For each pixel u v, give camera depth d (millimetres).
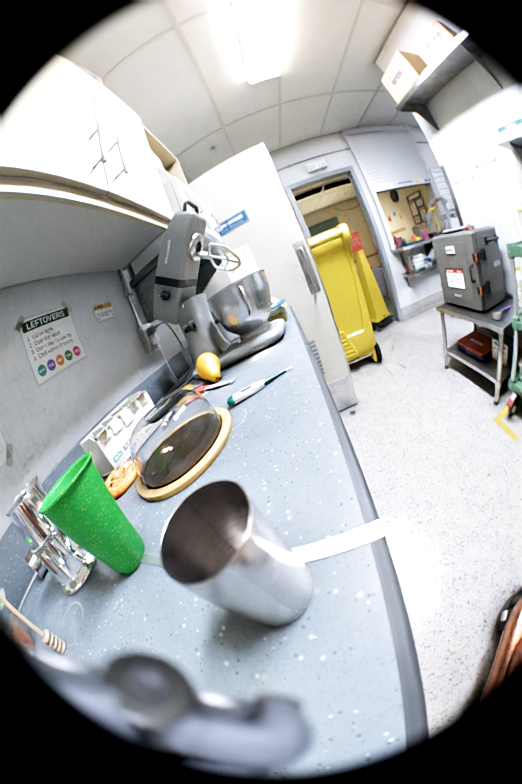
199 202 878
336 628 60
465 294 927
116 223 414
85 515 100
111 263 587
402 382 1576
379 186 1955
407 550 608
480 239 664
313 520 129
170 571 55
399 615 50
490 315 765
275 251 1301
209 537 91
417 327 2205
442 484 743
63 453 310
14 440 175
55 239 251
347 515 119
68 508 88
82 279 481
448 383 1239
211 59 406
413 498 795
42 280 306
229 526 98
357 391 1819
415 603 396
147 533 171
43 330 312
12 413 185
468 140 416
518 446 516
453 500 639
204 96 731
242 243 1286
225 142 1418
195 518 87
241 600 52
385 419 1360
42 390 290
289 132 1579
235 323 603
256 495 173
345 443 177
